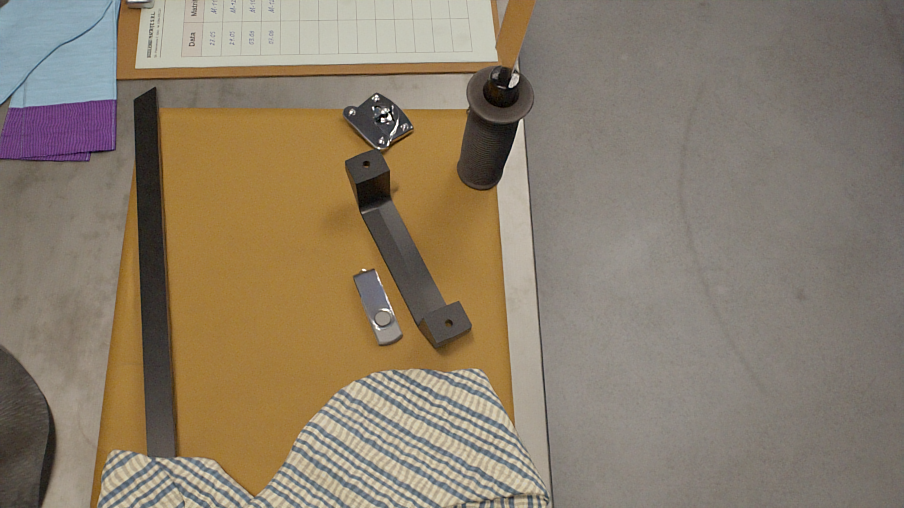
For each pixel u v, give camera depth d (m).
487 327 0.565
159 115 0.616
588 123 1.656
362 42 0.653
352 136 0.621
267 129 0.618
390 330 0.549
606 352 1.455
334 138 0.619
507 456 0.508
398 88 0.642
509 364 0.555
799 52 1.776
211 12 0.655
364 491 0.500
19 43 0.626
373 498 0.499
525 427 0.538
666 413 1.417
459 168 0.607
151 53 0.634
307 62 0.641
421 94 0.642
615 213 1.574
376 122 0.617
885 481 1.394
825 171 1.651
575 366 1.440
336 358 0.547
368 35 0.657
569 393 1.419
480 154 0.559
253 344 0.547
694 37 1.771
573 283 1.506
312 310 0.560
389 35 0.658
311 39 0.651
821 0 1.845
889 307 1.534
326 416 0.524
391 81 0.645
